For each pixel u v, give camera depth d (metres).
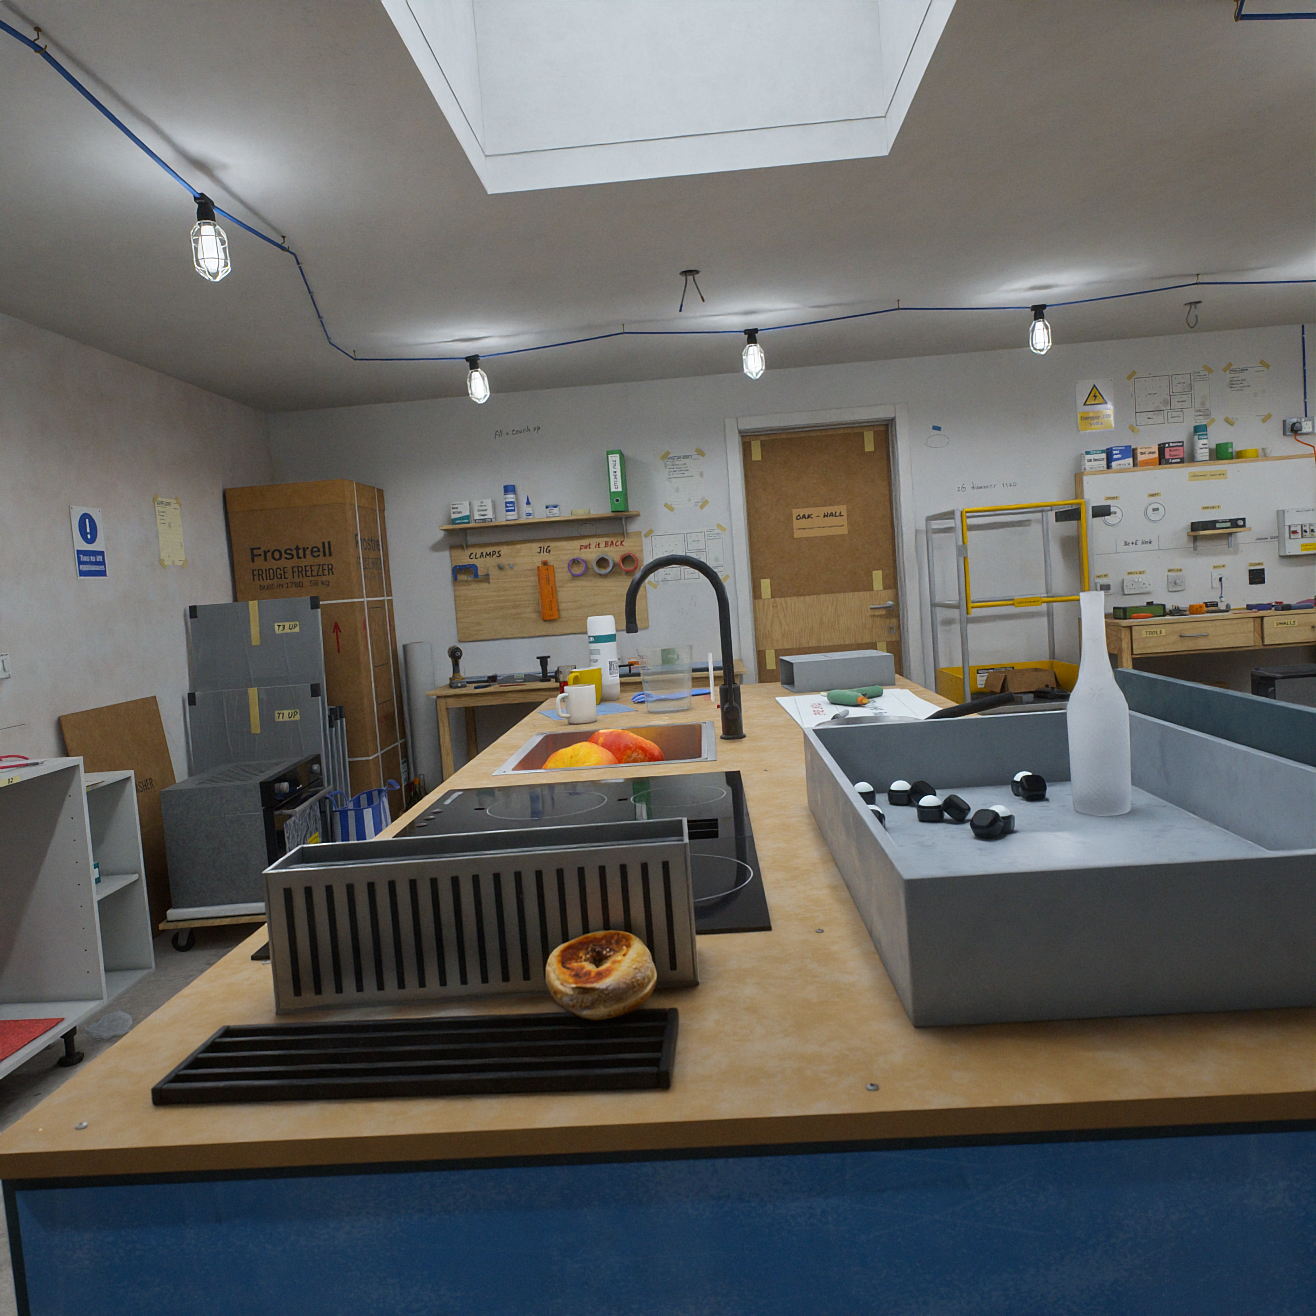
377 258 3.275
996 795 1.421
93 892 2.895
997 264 3.874
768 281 3.868
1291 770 1.024
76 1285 0.702
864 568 5.708
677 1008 0.824
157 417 4.521
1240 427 5.457
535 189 2.810
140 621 4.266
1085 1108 0.639
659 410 5.599
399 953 0.868
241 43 1.979
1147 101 2.547
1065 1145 0.662
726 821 1.419
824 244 3.478
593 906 0.864
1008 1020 0.753
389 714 5.484
